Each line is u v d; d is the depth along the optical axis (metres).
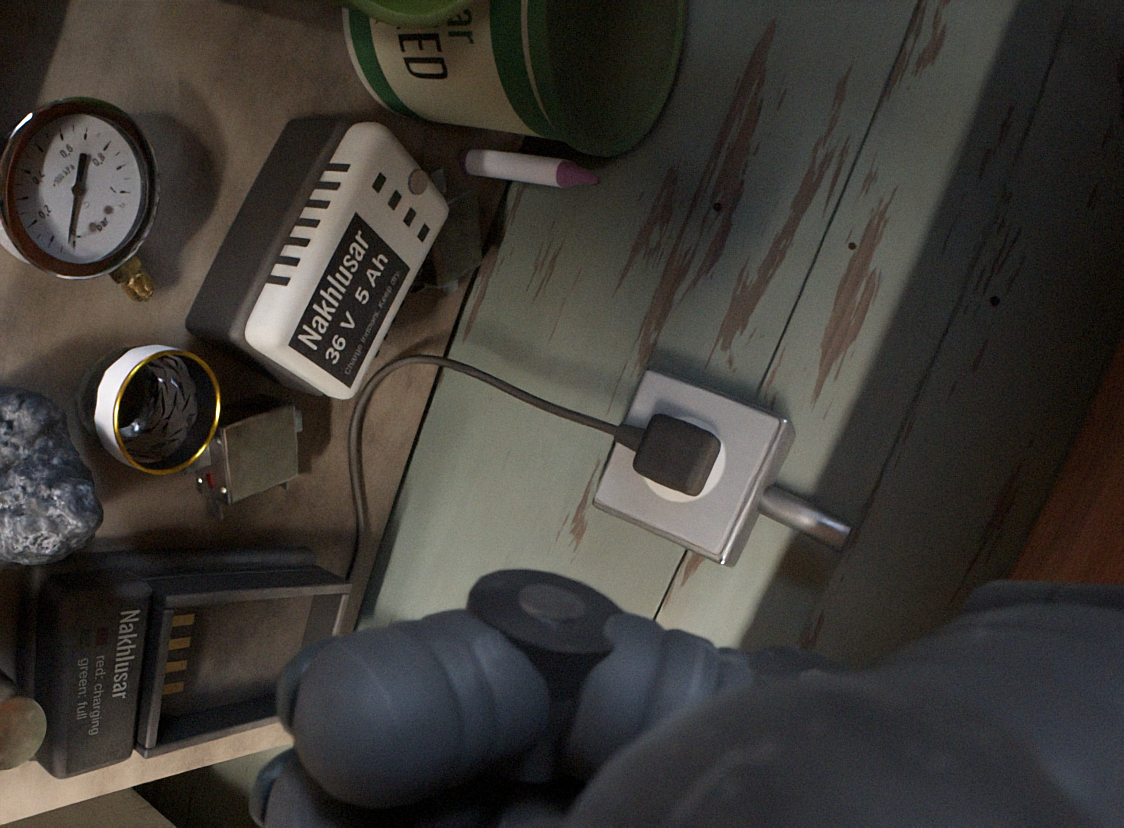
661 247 0.371
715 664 0.056
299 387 0.332
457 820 0.069
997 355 0.291
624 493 0.385
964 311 0.290
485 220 0.390
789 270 0.338
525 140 0.381
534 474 0.462
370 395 0.417
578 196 0.377
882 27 0.248
